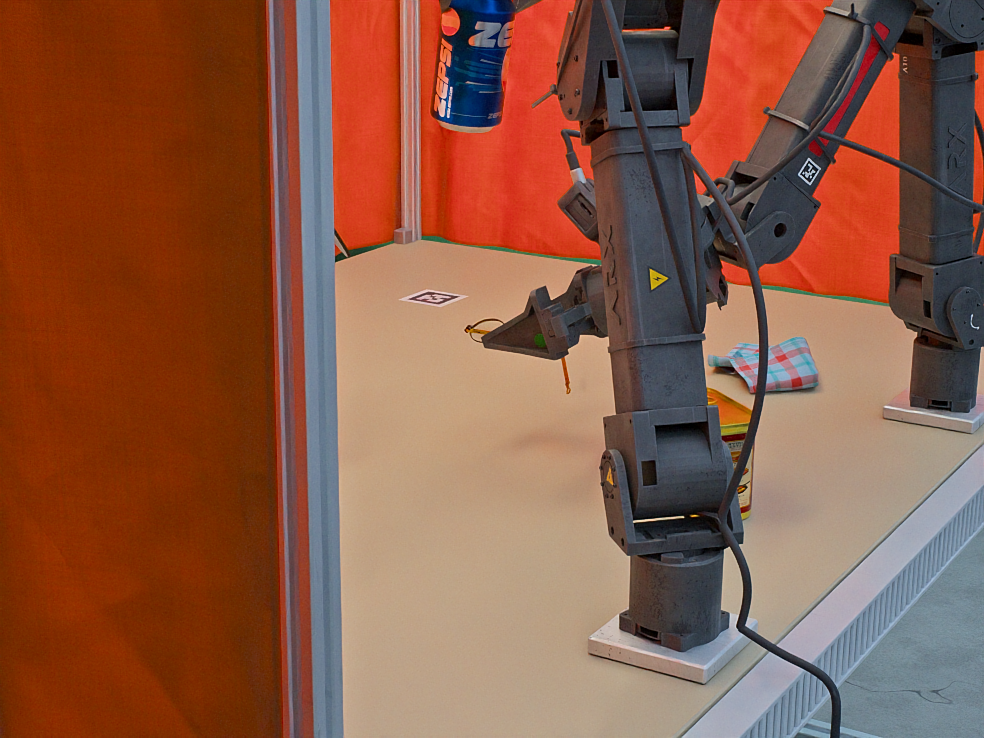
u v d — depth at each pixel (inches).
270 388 25.76
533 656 45.36
